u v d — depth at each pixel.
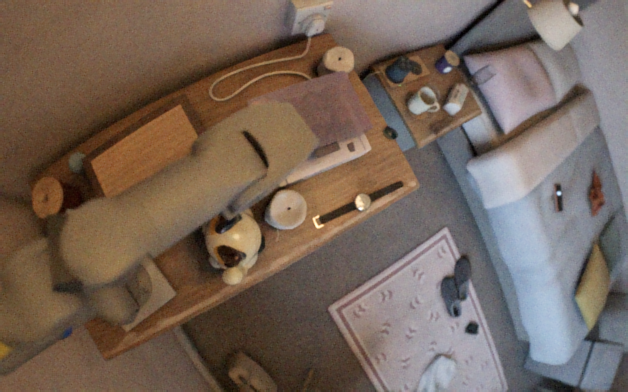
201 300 0.571
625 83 1.244
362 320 1.581
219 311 1.422
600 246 1.396
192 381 1.096
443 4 0.827
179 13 0.404
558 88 1.408
